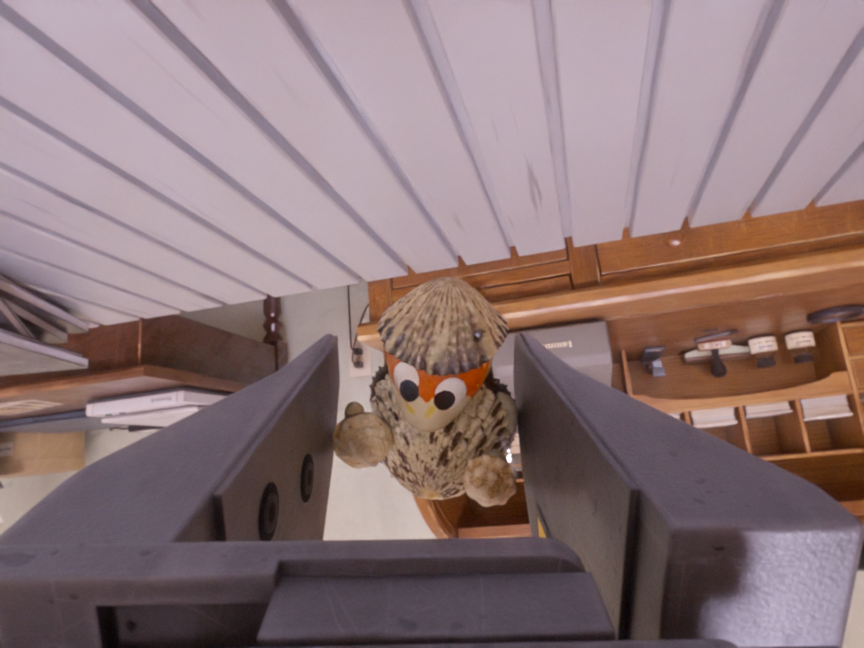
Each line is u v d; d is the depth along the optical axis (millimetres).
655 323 1021
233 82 313
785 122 405
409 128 370
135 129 345
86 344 1254
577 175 454
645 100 386
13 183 390
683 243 848
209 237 502
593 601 53
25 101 313
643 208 527
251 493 78
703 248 857
